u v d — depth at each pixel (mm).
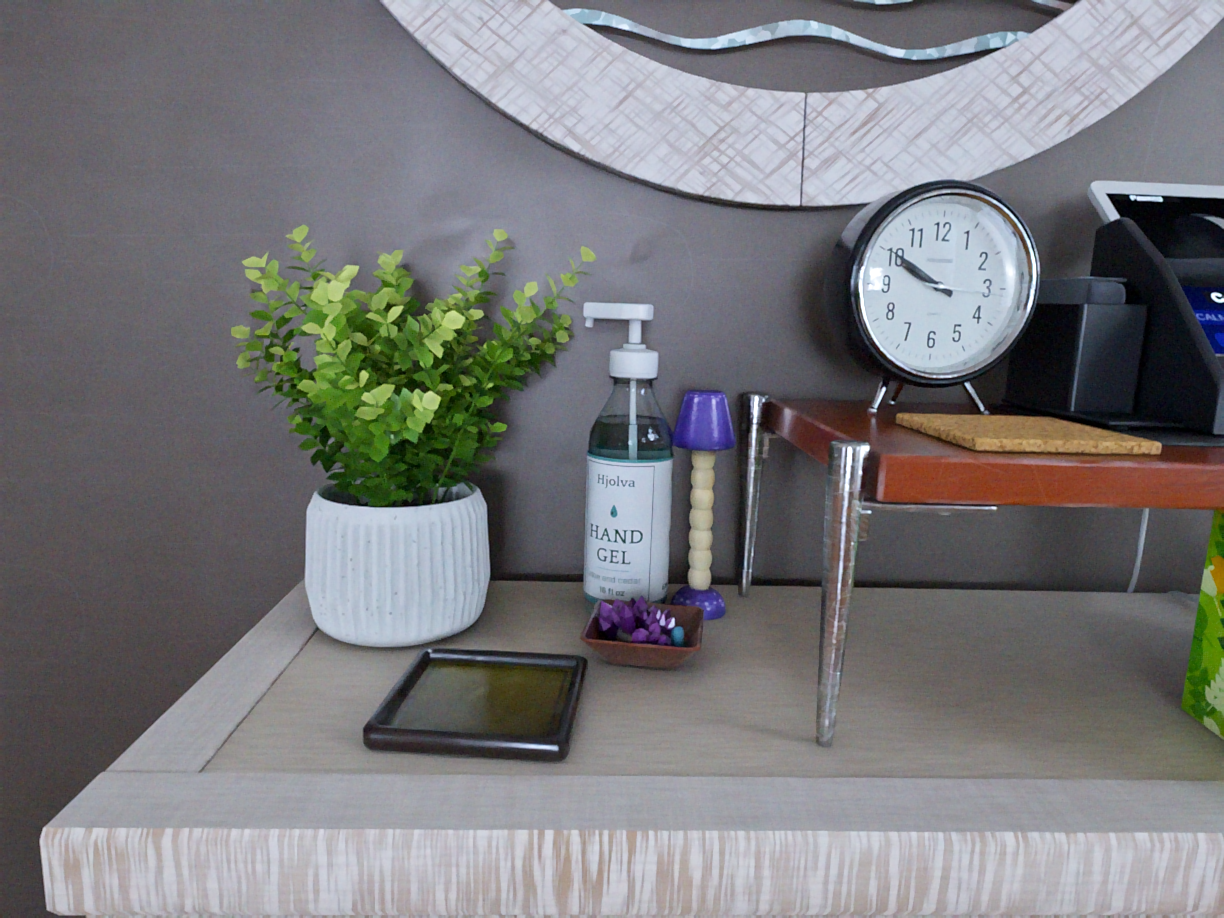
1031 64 621
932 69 643
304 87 627
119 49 616
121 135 627
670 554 707
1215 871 369
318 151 635
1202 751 441
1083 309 522
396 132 635
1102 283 533
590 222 654
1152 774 416
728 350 677
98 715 711
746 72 638
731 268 665
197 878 348
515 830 354
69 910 349
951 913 372
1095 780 408
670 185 626
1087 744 444
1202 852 367
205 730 425
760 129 621
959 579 722
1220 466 403
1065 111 628
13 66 615
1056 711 480
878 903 365
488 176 644
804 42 636
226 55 620
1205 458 417
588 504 590
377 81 628
